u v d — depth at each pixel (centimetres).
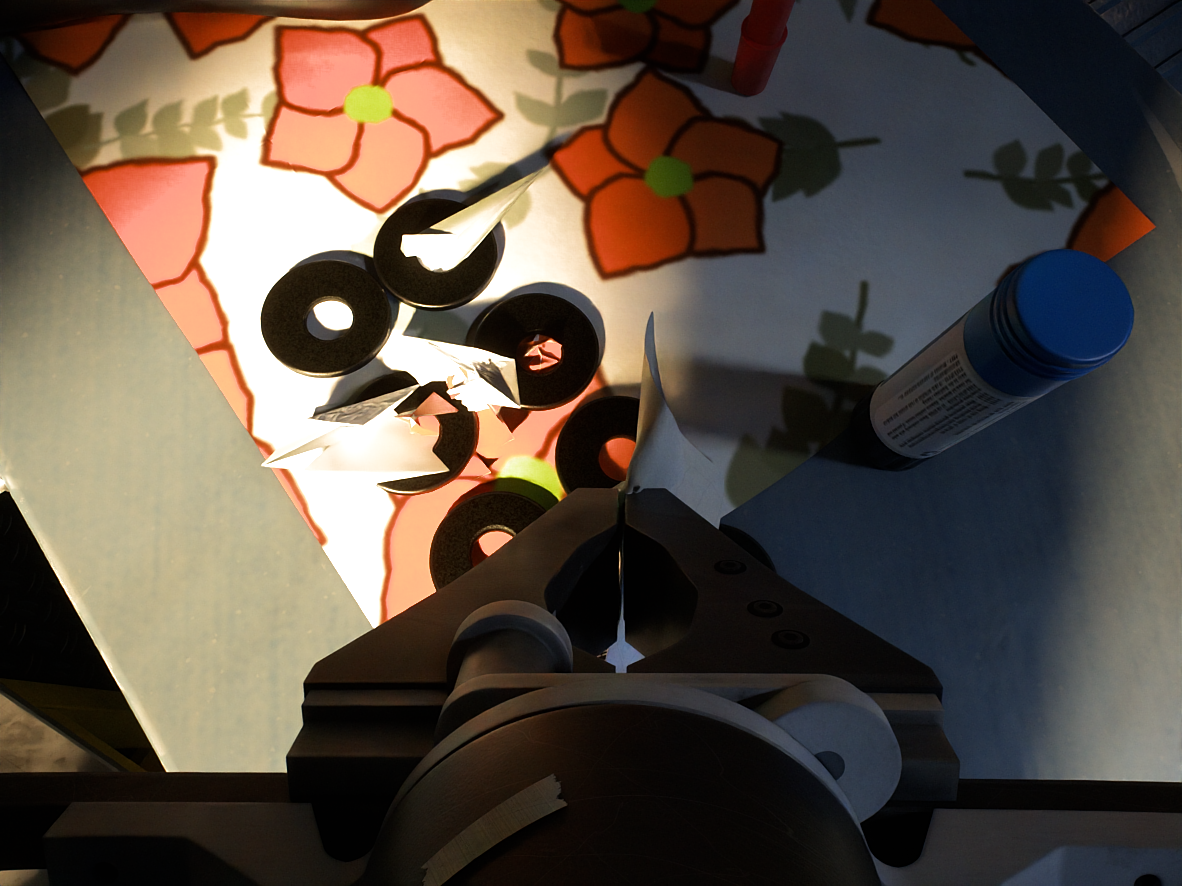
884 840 11.6
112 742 76.5
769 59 29.7
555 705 9.6
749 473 27.3
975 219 30.5
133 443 26.6
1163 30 63.6
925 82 32.0
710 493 25.3
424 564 25.9
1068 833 11.0
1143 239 30.7
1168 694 26.2
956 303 29.5
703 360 28.4
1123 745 25.7
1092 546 27.4
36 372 27.0
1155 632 26.7
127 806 11.5
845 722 10.1
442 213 29.0
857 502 27.3
